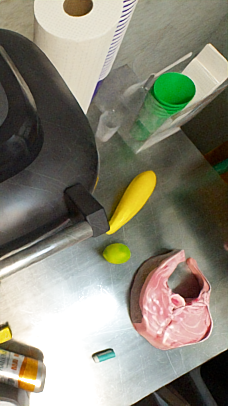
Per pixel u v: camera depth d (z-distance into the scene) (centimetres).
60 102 22.6
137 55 67.9
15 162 19.2
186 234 46.4
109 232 45.6
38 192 20.6
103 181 50.3
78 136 21.9
